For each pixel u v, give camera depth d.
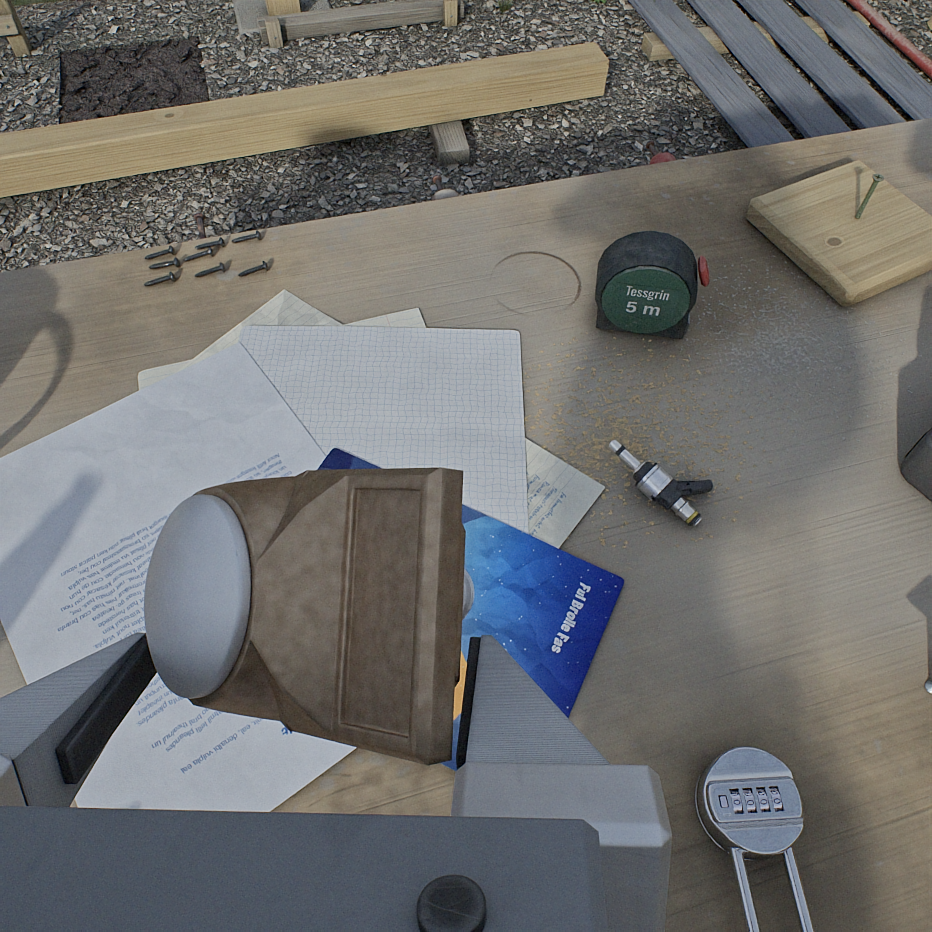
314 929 0.065
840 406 0.548
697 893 0.375
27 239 1.796
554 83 2.027
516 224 0.650
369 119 1.940
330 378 0.546
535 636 0.443
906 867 0.384
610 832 0.085
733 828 0.371
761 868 0.382
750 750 0.392
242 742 0.406
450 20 2.369
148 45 2.297
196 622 0.113
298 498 0.120
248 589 0.113
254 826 0.076
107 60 2.249
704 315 0.596
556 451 0.520
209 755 0.402
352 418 0.526
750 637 0.449
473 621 0.446
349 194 1.909
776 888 0.377
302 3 2.416
